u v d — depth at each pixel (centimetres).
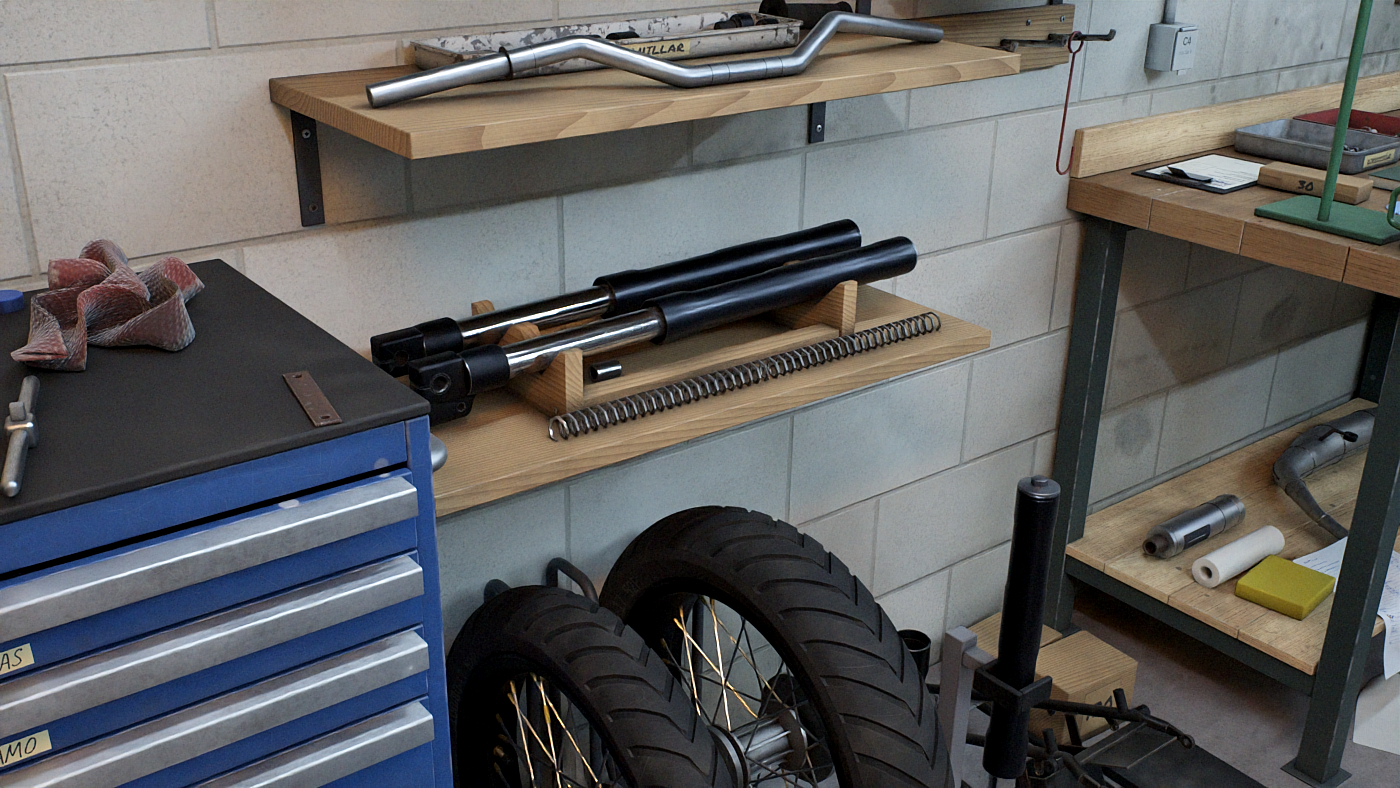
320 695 105.2
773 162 186.8
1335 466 284.3
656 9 167.1
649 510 193.5
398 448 106.8
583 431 145.0
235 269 136.8
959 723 180.0
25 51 126.0
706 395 153.6
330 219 149.7
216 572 96.4
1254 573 237.0
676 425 147.4
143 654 95.7
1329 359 308.6
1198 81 242.4
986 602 254.2
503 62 130.5
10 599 89.0
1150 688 244.5
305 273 150.0
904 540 232.5
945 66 155.2
